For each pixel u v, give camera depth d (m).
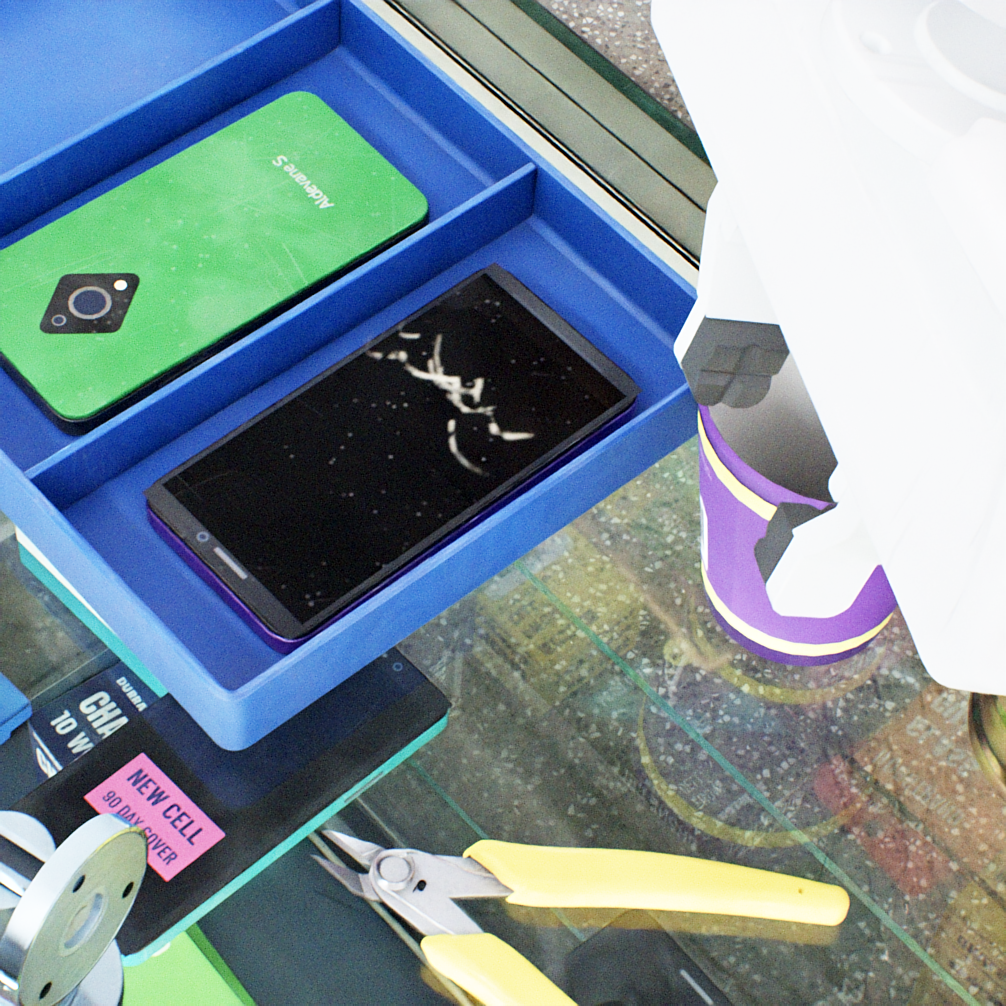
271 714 0.687
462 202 0.807
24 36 0.839
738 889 0.664
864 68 0.467
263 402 0.757
